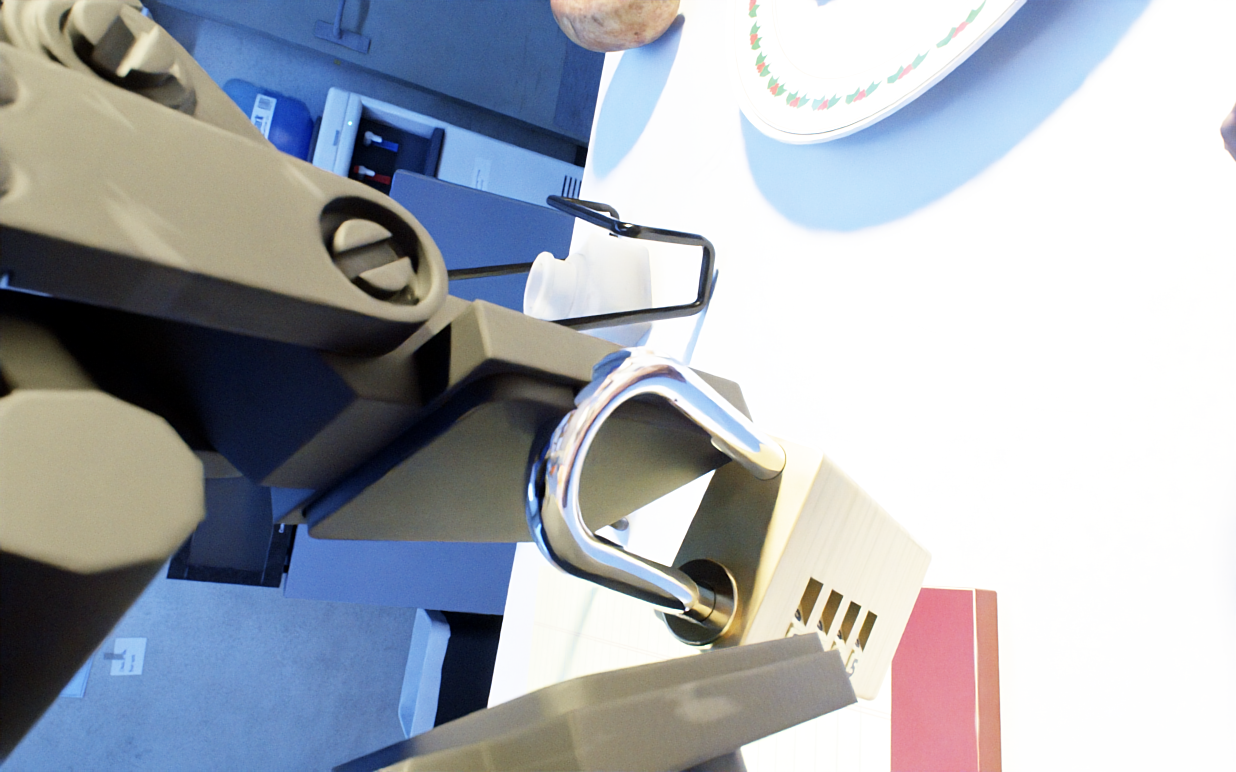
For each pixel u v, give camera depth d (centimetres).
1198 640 13.4
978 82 20.7
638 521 34.6
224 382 5.7
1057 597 15.9
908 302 21.6
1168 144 15.6
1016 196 18.8
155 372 5.8
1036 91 18.9
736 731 5.4
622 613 32.6
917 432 20.3
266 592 244.0
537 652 41.0
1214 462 13.7
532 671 41.1
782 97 27.4
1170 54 16.0
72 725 222.5
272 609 244.6
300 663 247.6
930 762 17.0
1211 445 13.8
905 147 23.0
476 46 255.9
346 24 238.8
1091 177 17.1
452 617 249.0
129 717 228.2
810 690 6.4
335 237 5.3
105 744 225.7
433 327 6.3
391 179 238.2
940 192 21.3
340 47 237.7
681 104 39.5
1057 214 17.7
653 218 40.0
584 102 271.0
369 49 241.3
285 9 231.6
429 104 268.3
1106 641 14.8
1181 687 13.5
